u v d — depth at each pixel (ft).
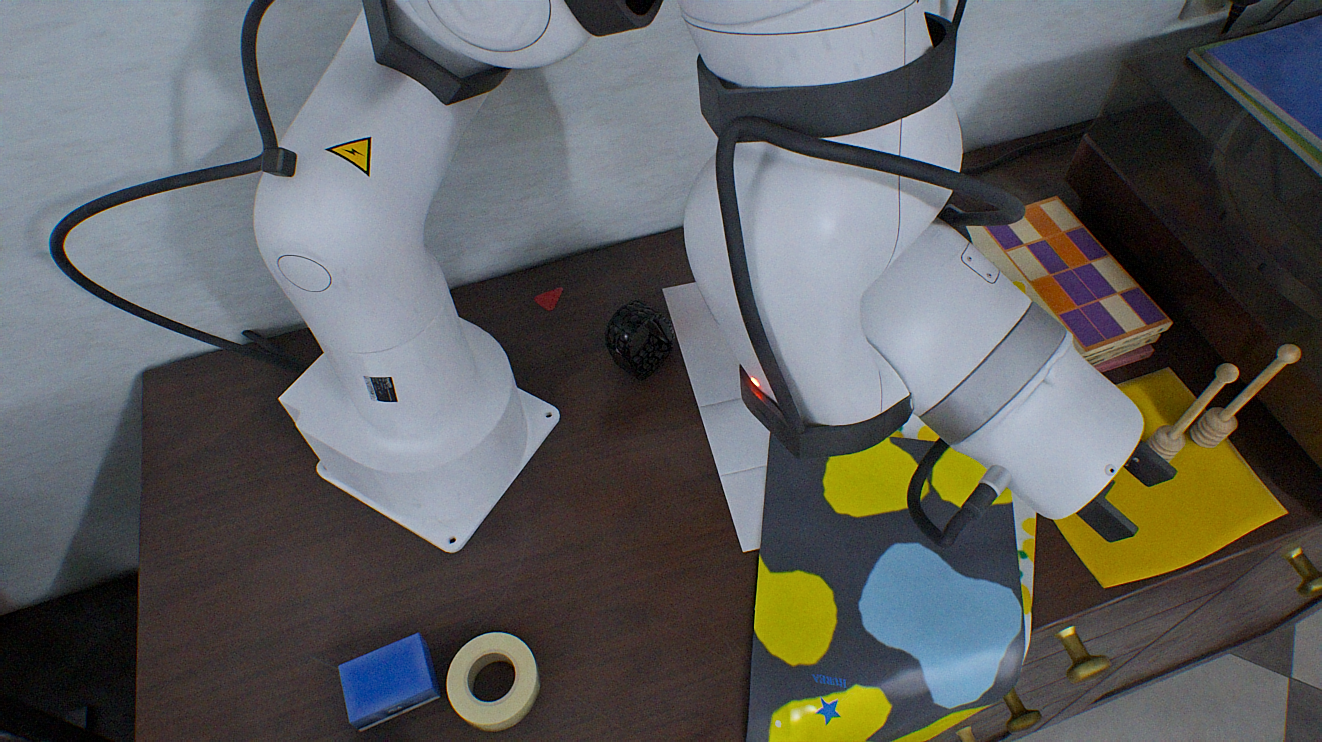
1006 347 1.279
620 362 2.167
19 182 1.818
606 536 1.986
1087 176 2.420
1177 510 1.990
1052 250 2.287
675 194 2.486
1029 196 2.594
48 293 2.049
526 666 1.762
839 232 1.056
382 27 1.487
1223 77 2.095
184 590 1.931
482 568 1.947
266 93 1.847
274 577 1.944
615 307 2.377
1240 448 2.086
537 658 1.828
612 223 2.493
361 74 1.506
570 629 1.863
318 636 1.865
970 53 2.442
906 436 2.117
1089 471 1.278
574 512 2.022
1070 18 2.466
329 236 1.371
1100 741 4.121
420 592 1.917
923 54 1.020
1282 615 3.766
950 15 2.310
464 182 2.204
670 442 2.126
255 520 2.027
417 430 1.826
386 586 1.927
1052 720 3.777
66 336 2.163
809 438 1.265
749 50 0.953
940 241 1.327
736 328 1.186
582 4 0.940
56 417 2.359
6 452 2.398
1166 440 2.002
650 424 2.157
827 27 0.921
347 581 1.935
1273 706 4.197
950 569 1.916
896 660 1.798
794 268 1.063
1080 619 1.885
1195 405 1.897
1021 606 1.863
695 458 2.099
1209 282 2.114
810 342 1.131
